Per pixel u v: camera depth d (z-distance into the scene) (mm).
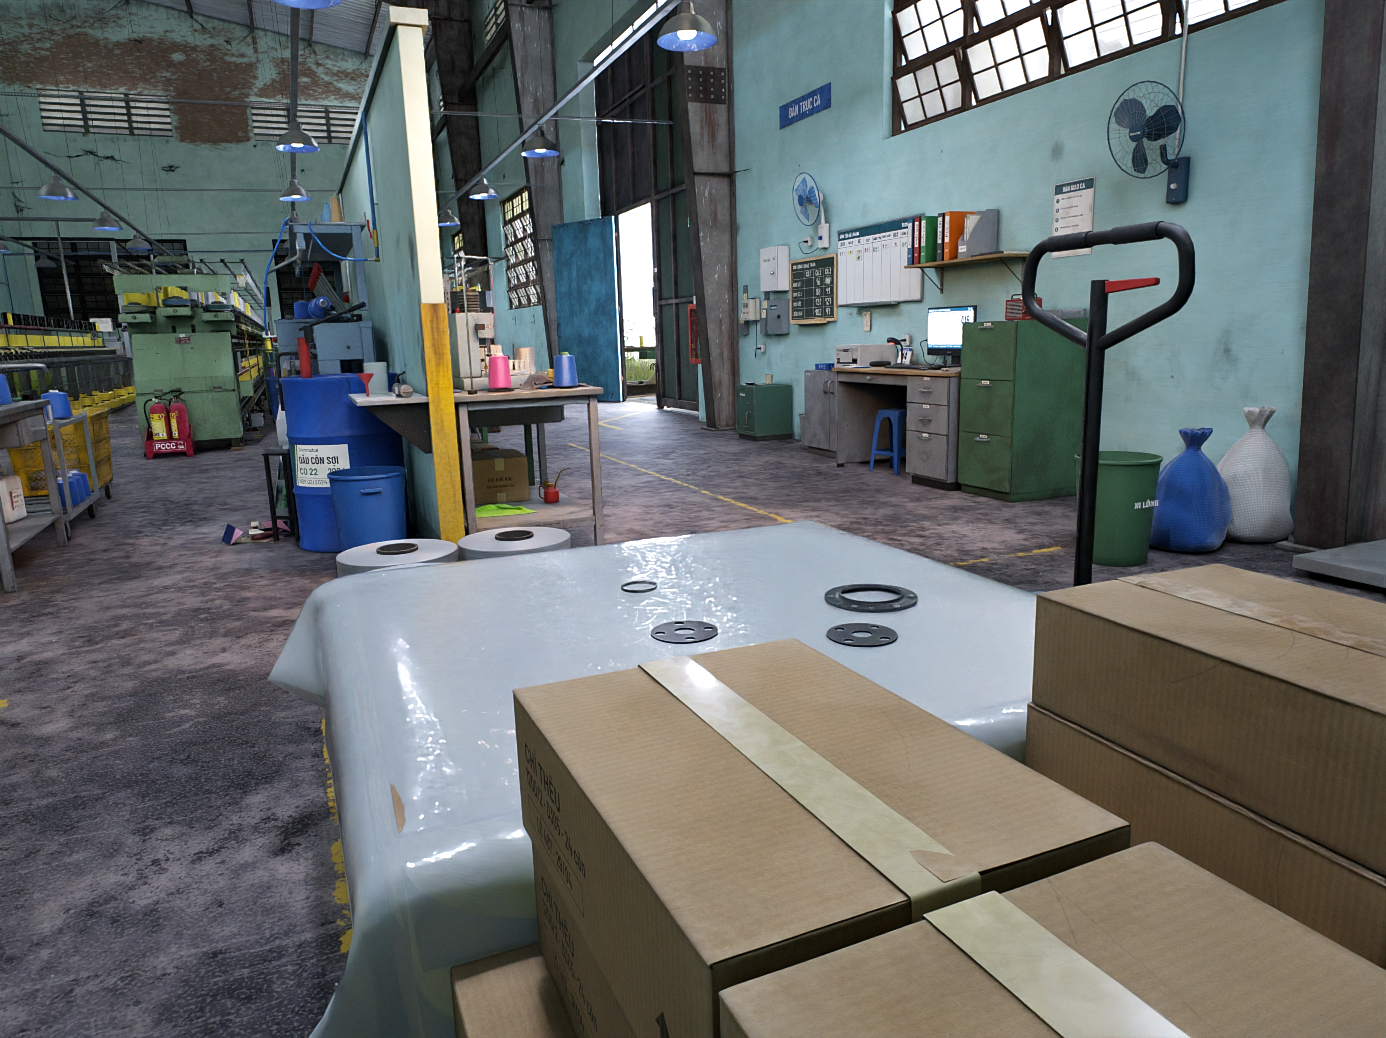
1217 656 848
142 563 4596
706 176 9432
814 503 5599
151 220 23973
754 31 8767
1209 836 871
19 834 2045
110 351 19077
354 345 5355
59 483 5288
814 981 442
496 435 10092
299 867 1881
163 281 9011
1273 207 4388
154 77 23463
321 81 24924
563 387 4379
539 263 15251
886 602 1561
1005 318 5619
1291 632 900
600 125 14056
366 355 5379
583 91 13854
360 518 4163
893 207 7086
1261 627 918
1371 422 4051
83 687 2927
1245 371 4605
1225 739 849
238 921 1711
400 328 4771
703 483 6466
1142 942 461
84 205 23361
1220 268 4669
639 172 12791
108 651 3269
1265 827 816
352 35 23935
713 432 9695
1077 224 5466
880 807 596
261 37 24212
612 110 13439
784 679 823
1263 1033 401
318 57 24798
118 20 22971
